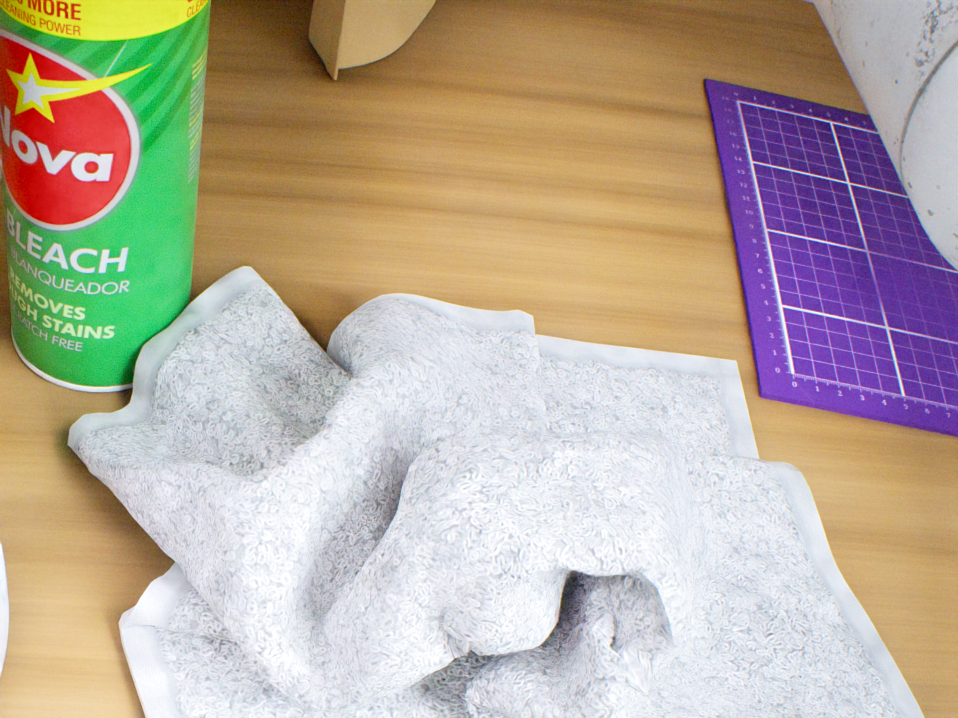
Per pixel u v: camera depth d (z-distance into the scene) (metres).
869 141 0.628
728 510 0.466
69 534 0.463
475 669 0.427
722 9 0.690
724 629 0.435
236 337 0.480
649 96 0.633
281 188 0.571
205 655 0.435
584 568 0.361
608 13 0.674
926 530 0.490
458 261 0.552
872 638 0.441
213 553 0.414
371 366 0.429
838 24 0.294
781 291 0.555
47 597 0.448
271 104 0.604
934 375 0.535
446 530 0.371
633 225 0.575
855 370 0.532
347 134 0.595
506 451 0.382
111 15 0.369
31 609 0.445
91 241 0.439
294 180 0.574
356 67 0.626
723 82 0.643
